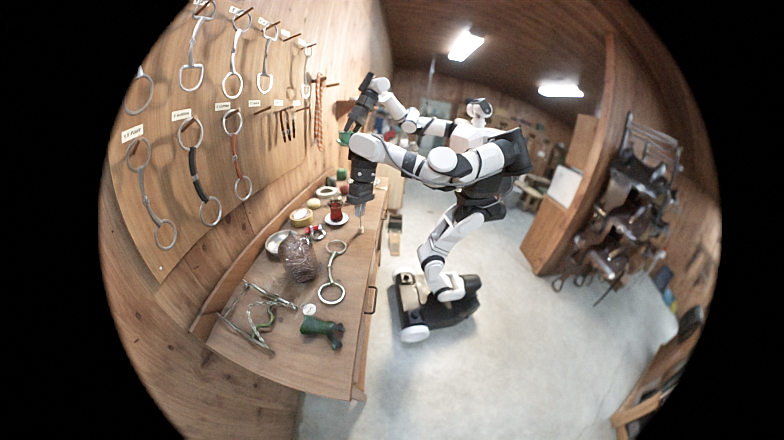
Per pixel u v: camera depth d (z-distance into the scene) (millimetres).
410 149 2140
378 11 1137
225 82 202
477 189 713
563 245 1548
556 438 327
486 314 1354
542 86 2683
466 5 978
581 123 1136
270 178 531
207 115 194
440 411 695
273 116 458
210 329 223
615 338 890
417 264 1796
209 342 198
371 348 1029
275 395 424
